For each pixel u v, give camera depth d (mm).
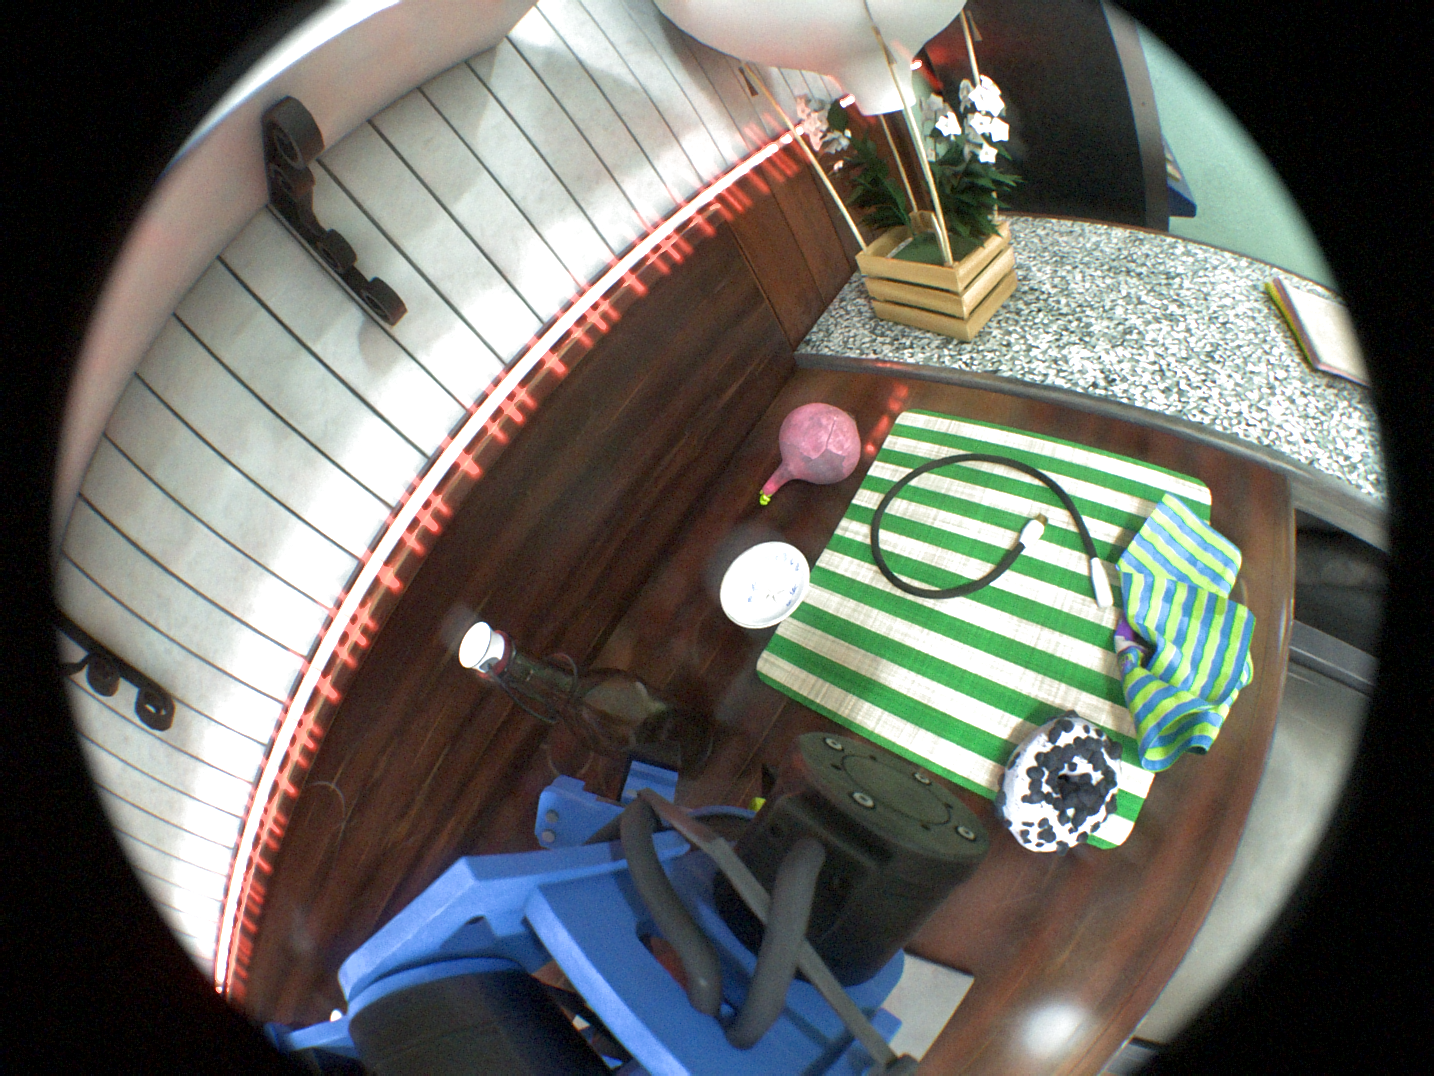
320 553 271
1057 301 420
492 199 280
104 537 131
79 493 108
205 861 192
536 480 369
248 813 228
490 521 349
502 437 326
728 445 514
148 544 163
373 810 316
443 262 275
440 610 336
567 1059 54
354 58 98
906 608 348
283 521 245
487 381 333
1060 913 187
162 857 153
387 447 292
